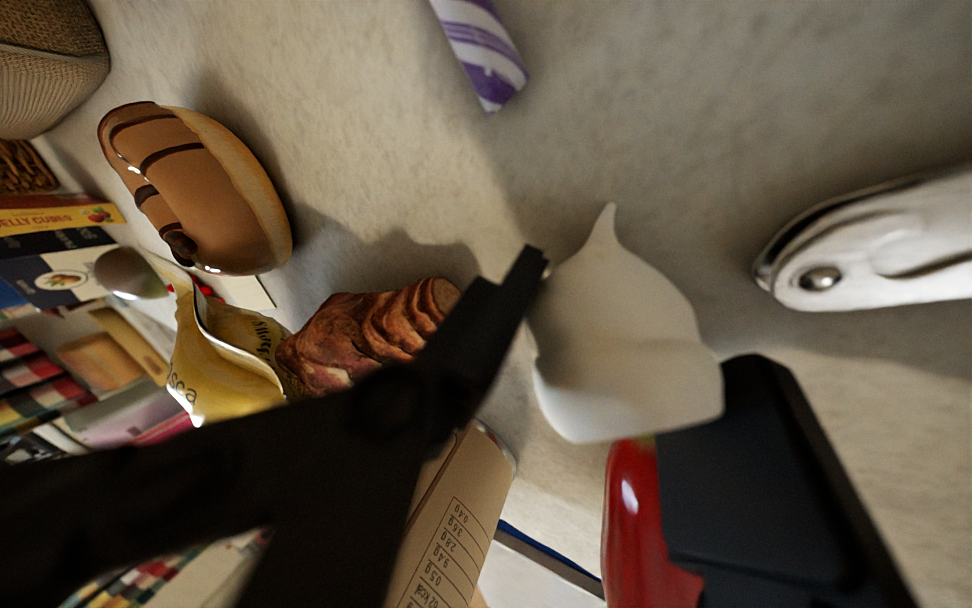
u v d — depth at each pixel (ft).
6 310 2.560
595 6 0.172
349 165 0.332
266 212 0.392
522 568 1.133
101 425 2.717
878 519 0.242
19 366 2.643
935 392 0.184
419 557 0.311
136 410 2.922
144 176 0.328
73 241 1.083
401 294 0.295
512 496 0.561
